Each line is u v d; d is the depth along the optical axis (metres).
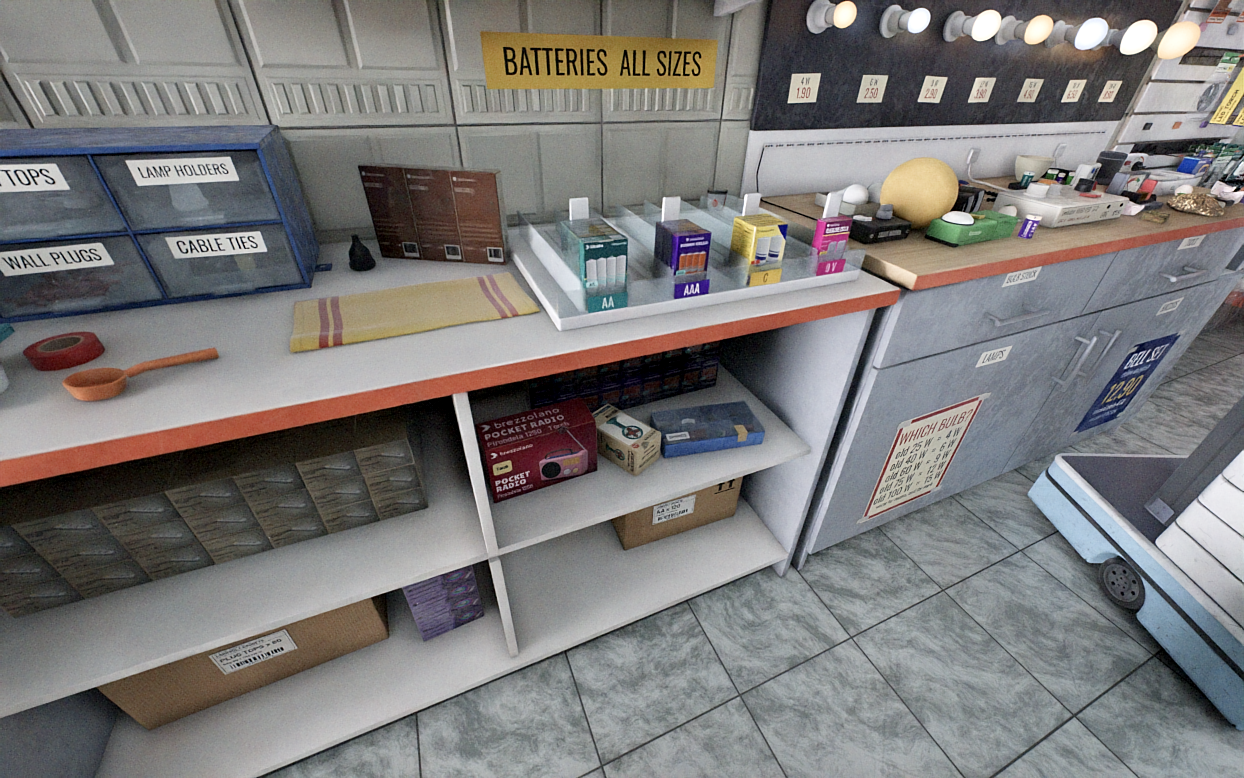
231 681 0.955
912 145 1.415
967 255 0.959
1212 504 1.111
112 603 0.773
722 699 1.106
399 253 0.894
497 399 1.251
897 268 0.895
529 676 1.134
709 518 1.367
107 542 0.743
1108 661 1.205
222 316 0.695
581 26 0.940
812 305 0.794
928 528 1.531
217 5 0.737
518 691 1.106
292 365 0.597
